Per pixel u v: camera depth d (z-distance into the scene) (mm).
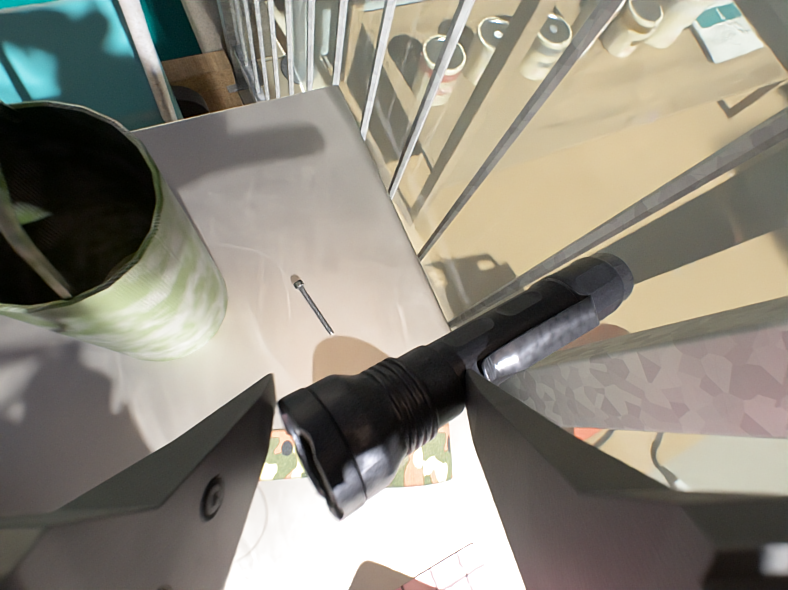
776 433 174
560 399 309
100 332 218
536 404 344
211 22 1191
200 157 377
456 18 295
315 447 100
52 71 690
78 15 721
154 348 282
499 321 138
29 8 710
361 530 330
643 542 56
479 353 129
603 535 65
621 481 73
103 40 719
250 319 352
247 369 342
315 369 352
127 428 316
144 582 65
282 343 352
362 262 382
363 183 401
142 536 64
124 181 252
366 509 334
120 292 187
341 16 475
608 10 198
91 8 729
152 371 329
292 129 401
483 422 108
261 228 372
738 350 177
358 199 396
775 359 165
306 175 392
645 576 57
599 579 66
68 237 275
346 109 417
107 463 308
